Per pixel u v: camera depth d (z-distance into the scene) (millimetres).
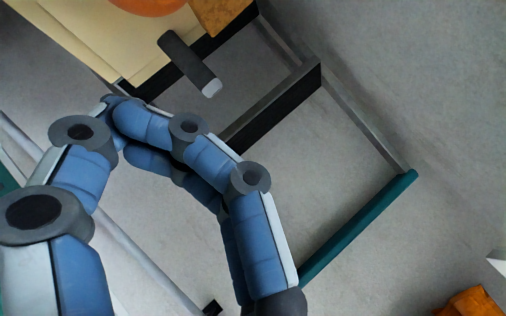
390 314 605
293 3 629
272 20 588
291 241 639
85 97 717
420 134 602
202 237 646
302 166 669
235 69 720
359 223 582
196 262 636
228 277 629
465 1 339
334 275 623
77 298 70
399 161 604
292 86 537
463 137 504
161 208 661
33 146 531
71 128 92
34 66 736
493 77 379
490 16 329
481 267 617
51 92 722
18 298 66
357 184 658
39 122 708
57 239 74
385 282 617
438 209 642
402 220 640
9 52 746
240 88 710
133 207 663
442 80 449
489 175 522
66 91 722
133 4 200
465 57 390
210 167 98
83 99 717
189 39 332
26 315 64
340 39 586
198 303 620
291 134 684
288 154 675
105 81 537
